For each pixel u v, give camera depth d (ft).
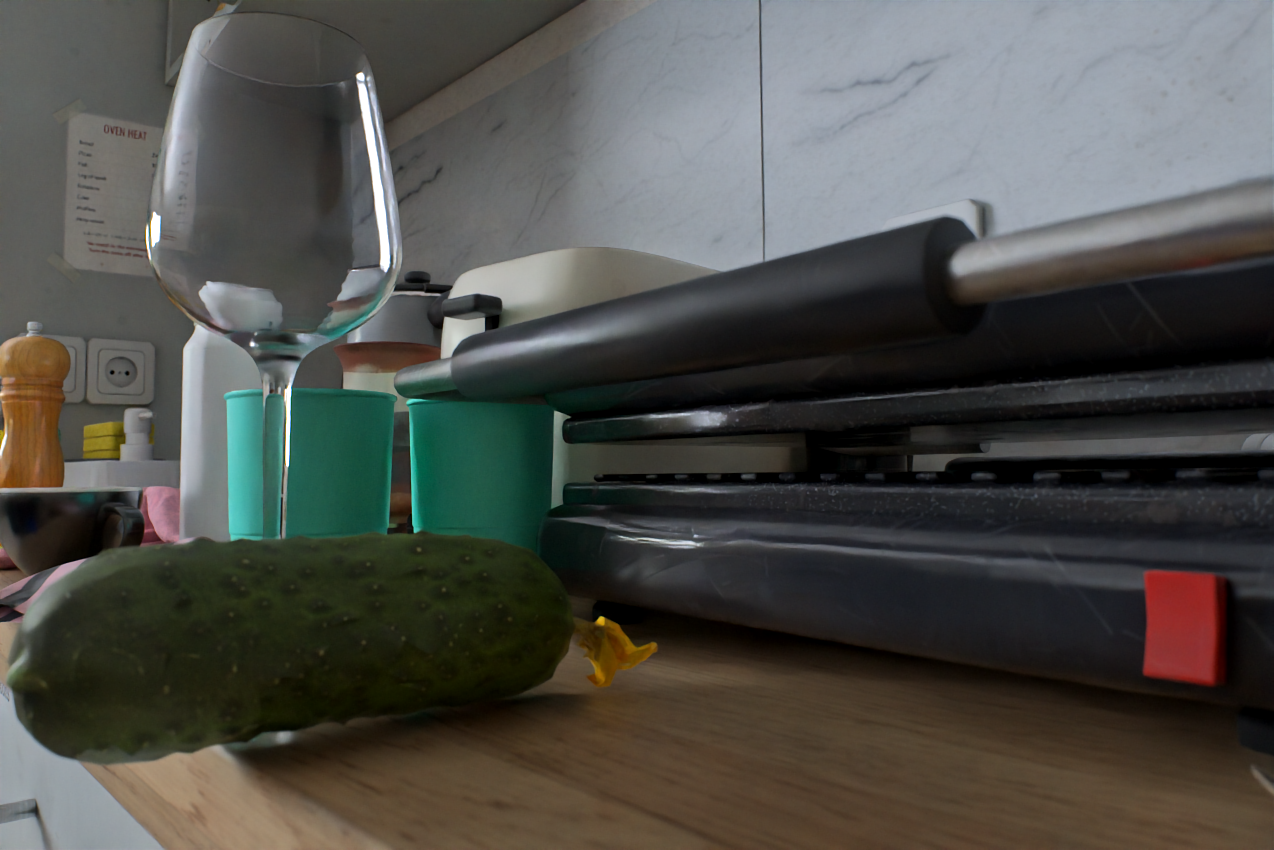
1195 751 0.688
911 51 2.504
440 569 0.809
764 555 0.984
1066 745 0.715
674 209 3.161
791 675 0.971
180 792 0.810
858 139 2.619
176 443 4.257
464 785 0.643
